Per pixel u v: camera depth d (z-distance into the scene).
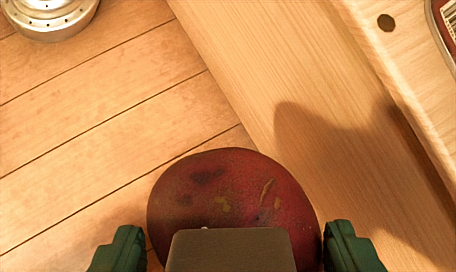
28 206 0.352
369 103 0.243
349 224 0.243
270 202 0.237
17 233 0.348
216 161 0.245
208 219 0.229
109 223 0.363
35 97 0.364
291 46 0.275
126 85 0.379
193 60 0.393
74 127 0.367
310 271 0.252
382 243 0.302
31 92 0.363
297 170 0.351
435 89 0.214
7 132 0.356
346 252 0.217
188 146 0.383
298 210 0.246
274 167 0.251
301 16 0.252
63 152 0.363
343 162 0.293
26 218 0.351
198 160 0.248
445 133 0.212
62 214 0.357
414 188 0.246
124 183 0.369
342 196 0.315
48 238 0.352
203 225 0.229
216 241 0.150
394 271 0.306
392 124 0.236
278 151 0.362
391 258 0.301
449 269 0.254
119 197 0.367
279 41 0.283
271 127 0.351
